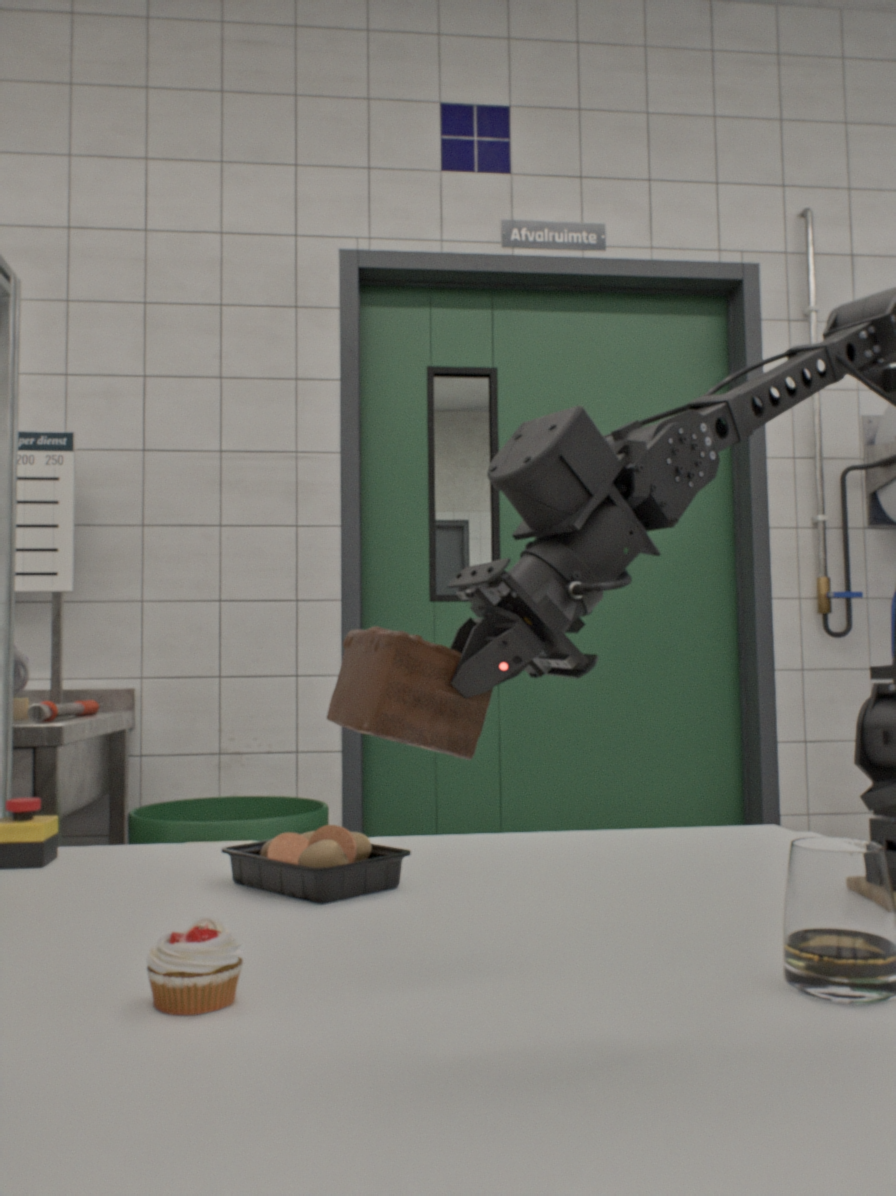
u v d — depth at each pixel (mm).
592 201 2825
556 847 1305
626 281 2856
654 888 1052
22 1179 457
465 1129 502
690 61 2890
